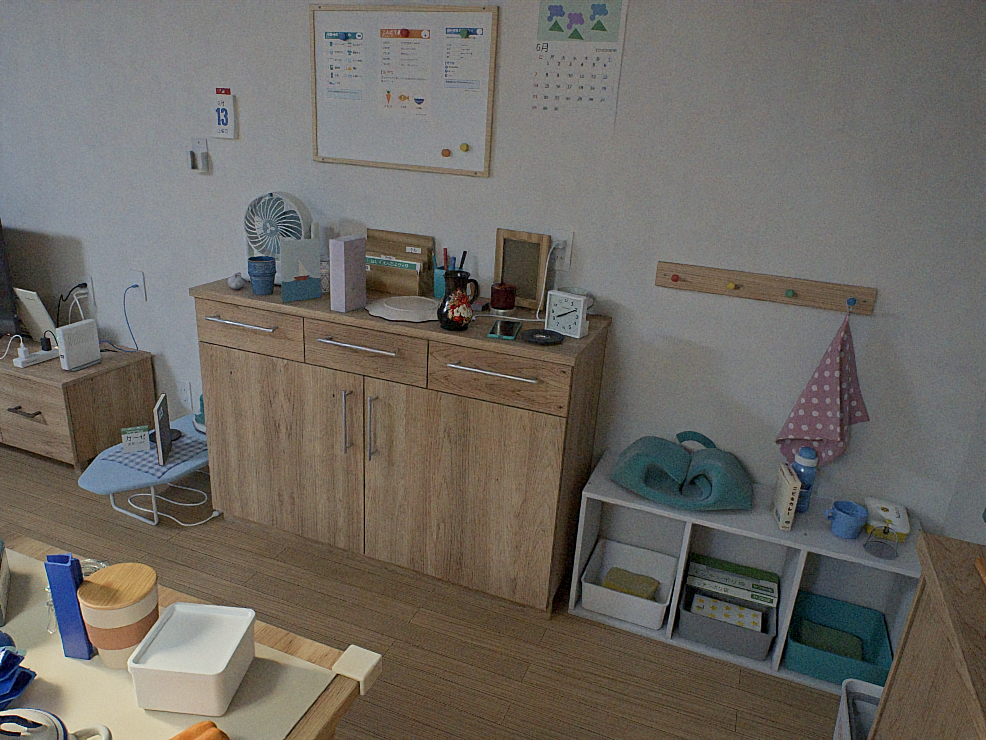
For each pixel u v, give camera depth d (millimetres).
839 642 2013
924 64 1641
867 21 1657
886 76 1675
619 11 1846
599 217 2030
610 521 2292
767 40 1744
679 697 1839
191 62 2388
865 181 1756
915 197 1727
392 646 1953
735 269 1934
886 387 1881
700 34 1794
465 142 2103
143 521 2446
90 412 2623
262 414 2198
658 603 2013
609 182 1990
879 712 1170
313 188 2358
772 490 2047
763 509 1942
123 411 2765
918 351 1826
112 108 2574
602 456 2190
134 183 2642
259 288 2099
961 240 1718
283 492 2266
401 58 2098
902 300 1805
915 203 1730
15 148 2818
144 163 2595
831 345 1817
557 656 1953
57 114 2681
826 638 2027
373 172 2257
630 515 2258
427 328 1891
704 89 1829
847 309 1801
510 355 1814
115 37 2474
